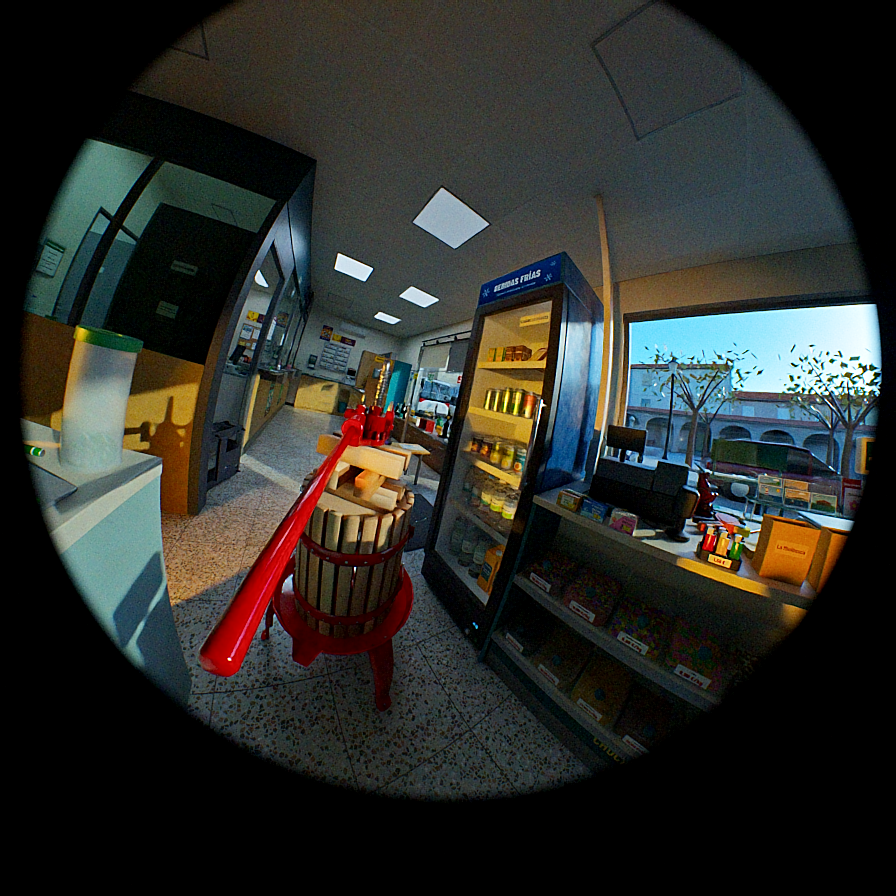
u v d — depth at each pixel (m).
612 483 0.637
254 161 0.943
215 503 1.003
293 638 0.333
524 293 0.989
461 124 0.906
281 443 2.497
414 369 5.578
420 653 0.572
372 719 0.283
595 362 1.027
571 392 0.841
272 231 1.140
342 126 0.944
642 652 0.255
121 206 0.486
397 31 0.440
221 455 1.213
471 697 0.402
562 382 0.787
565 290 0.814
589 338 0.972
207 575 0.544
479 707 0.364
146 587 0.153
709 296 1.187
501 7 0.319
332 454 0.287
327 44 0.463
